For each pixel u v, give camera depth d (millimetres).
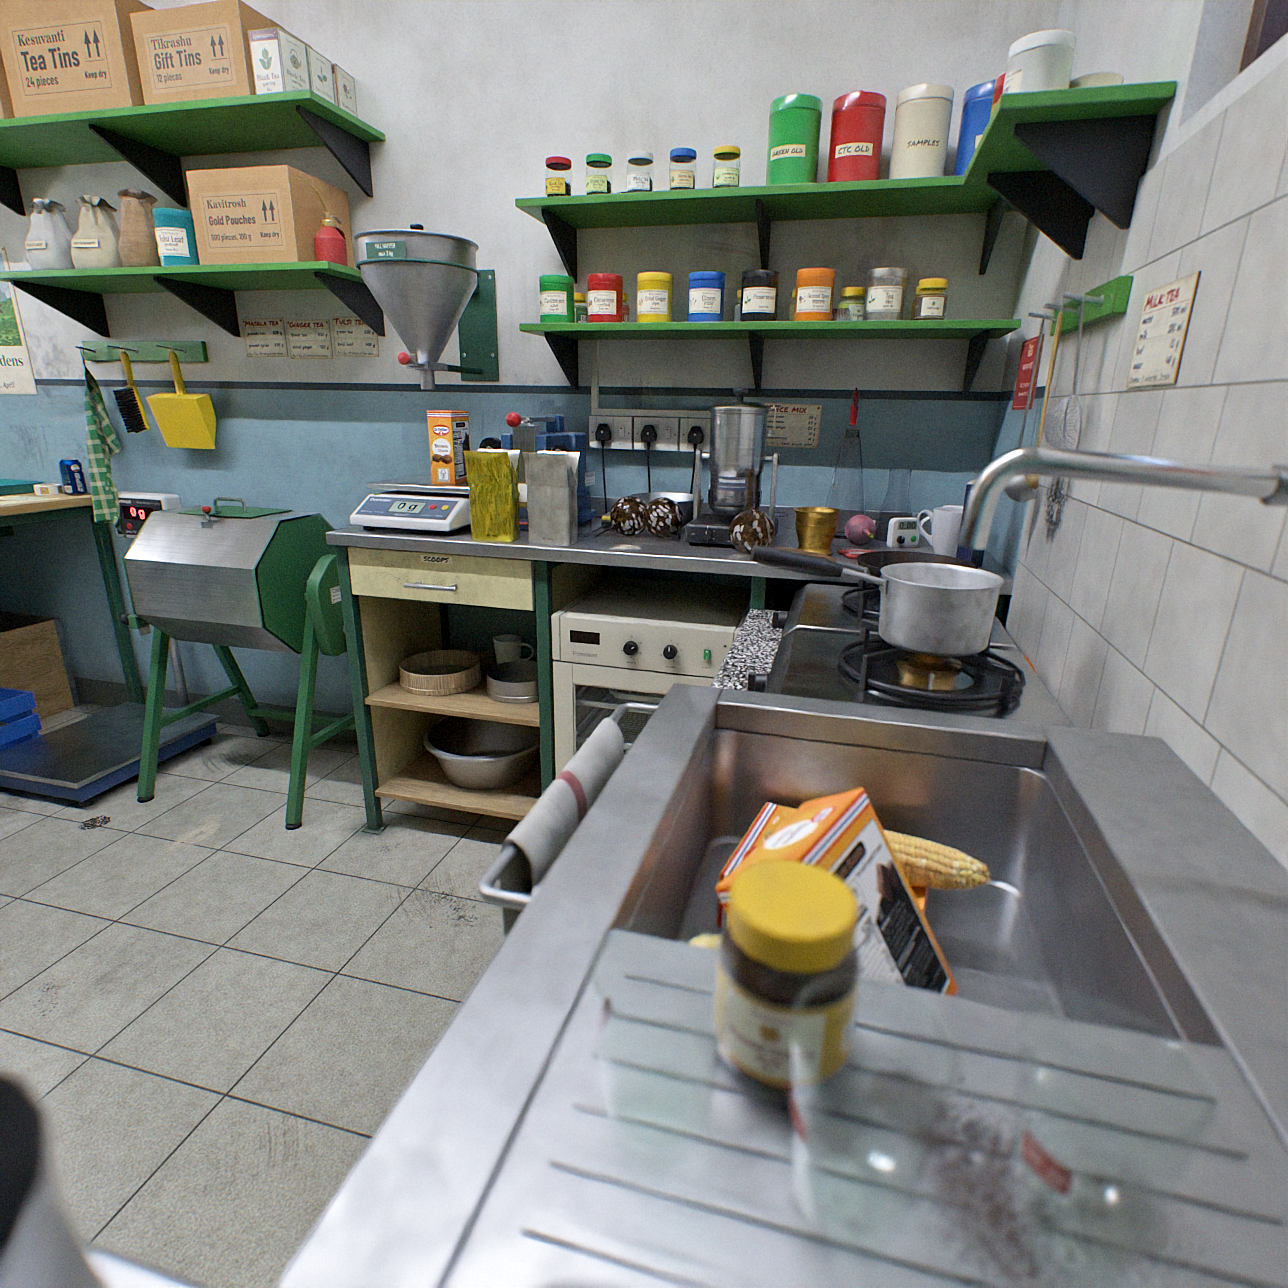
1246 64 824
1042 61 999
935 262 1733
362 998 1494
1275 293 615
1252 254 658
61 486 2543
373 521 1793
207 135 1952
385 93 1938
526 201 1699
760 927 322
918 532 1736
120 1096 1274
